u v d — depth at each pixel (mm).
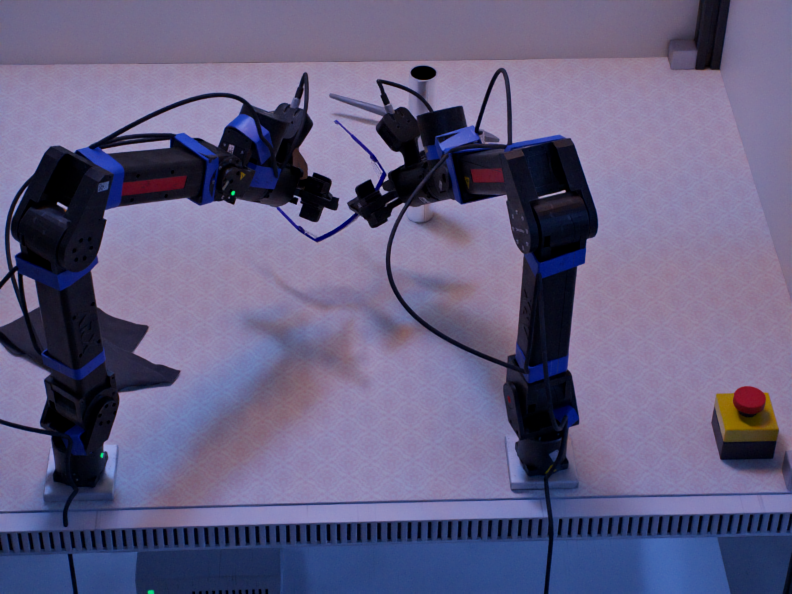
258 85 2993
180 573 2809
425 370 2491
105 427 2261
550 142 2132
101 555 3035
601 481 2341
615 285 2631
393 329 2552
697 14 3024
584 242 2122
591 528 2320
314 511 2298
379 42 3029
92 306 2161
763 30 2749
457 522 2298
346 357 2507
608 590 2996
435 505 2309
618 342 2540
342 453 2371
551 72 3036
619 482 2341
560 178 2147
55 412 2295
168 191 2187
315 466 2353
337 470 2348
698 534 2335
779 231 2672
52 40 2998
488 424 2415
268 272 2640
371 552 3048
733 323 2574
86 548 2295
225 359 2501
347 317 2569
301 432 2398
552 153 2133
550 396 2117
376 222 2456
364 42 3028
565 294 2173
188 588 2818
